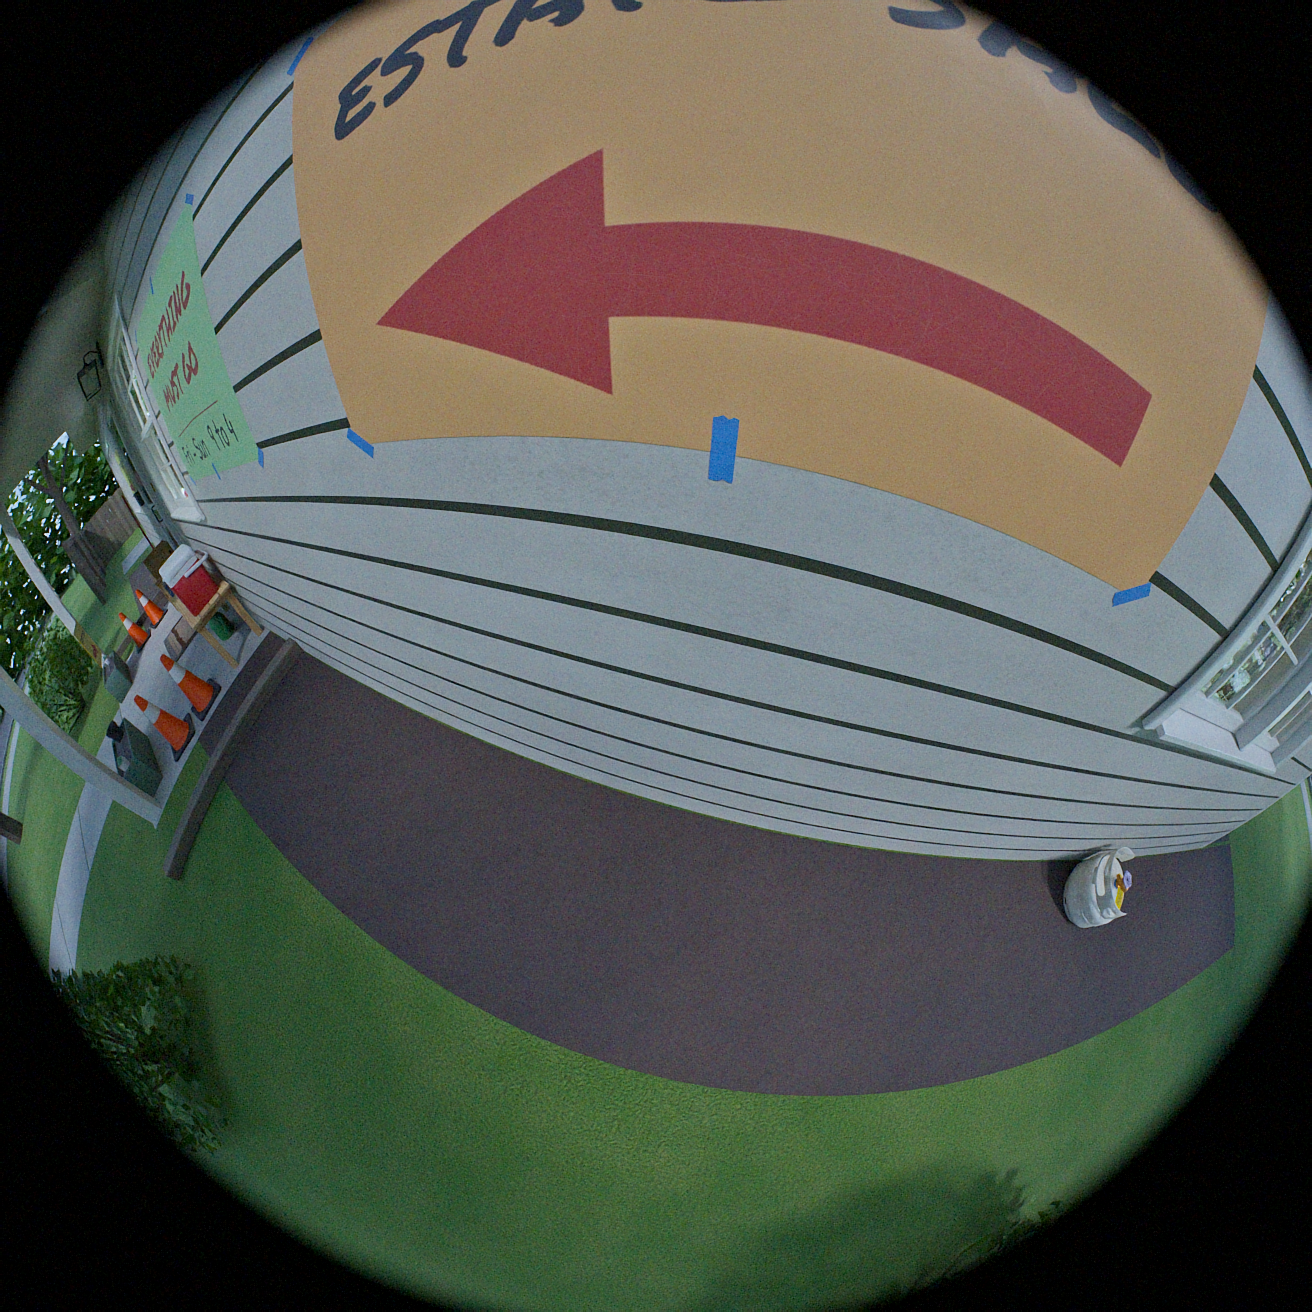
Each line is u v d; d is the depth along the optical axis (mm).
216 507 783
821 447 309
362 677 1433
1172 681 267
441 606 718
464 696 1073
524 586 589
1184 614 204
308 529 670
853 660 497
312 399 387
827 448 307
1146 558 208
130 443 683
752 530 401
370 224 185
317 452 474
